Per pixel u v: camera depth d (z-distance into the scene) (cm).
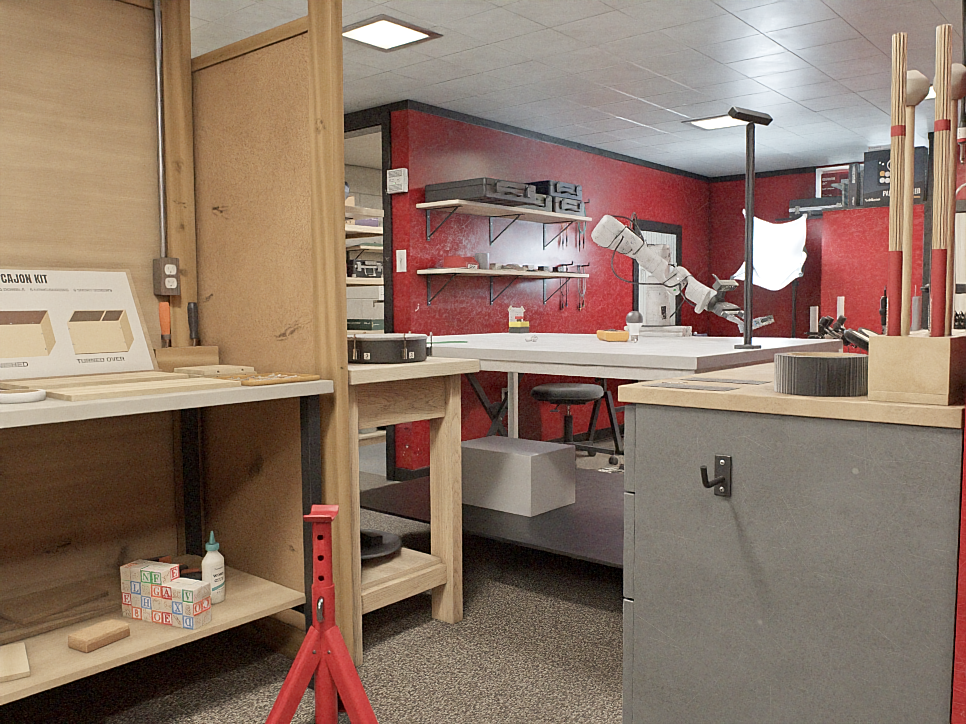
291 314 218.2
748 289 242.3
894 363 93.1
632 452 114.5
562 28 323.3
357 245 618.6
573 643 235.6
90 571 225.2
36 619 184.4
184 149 240.6
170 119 236.9
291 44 211.8
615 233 302.7
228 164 233.0
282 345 221.5
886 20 313.4
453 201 424.9
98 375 203.6
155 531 239.3
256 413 231.1
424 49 349.0
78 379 192.6
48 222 213.1
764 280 588.5
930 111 463.7
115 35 224.2
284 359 221.3
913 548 91.5
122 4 225.3
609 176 587.5
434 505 252.3
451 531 248.3
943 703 90.3
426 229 449.2
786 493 100.5
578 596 273.7
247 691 206.9
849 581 96.2
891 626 93.4
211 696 204.2
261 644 235.2
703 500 107.7
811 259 620.7
